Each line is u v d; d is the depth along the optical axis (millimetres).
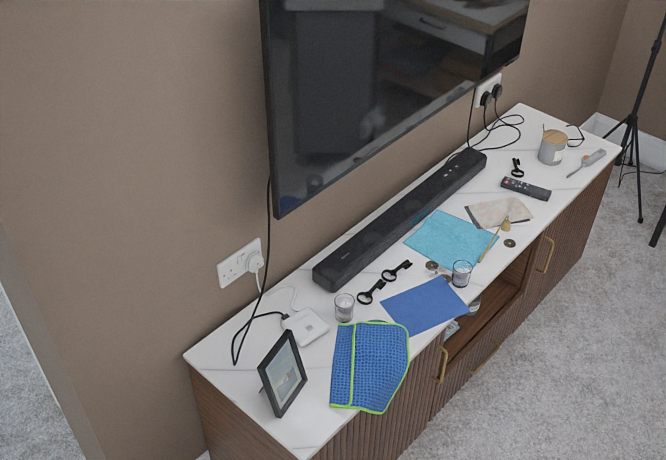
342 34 1490
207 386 1782
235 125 1548
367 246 1983
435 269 1999
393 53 1677
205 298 1769
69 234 1330
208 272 1728
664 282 2943
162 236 1536
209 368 1732
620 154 3273
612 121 3608
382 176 2178
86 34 1152
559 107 3160
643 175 3515
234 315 1910
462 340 2211
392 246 2072
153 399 1803
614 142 3649
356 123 1699
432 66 1851
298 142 1555
